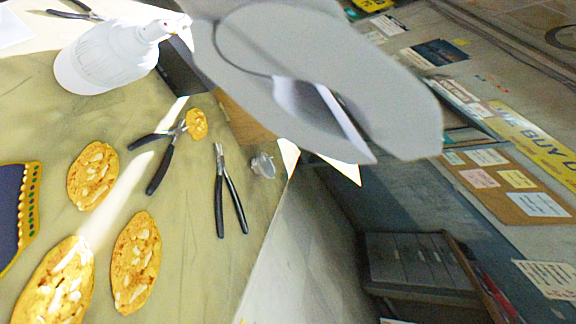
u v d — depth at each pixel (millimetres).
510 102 1748
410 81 67
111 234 204
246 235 301
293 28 73
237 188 352
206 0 91
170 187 276
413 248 1651
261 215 346
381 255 1674
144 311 183
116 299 175
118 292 176
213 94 510
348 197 2089
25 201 177
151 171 274
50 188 198
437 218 1751
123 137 281
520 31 1746
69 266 167
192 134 365
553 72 1683
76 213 198
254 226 321
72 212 196
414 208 1836
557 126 1592
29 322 139
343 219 1972
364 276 1580
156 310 188
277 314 990
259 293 1002
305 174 2088
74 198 201
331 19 69
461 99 1685
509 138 1685
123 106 315
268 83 83
